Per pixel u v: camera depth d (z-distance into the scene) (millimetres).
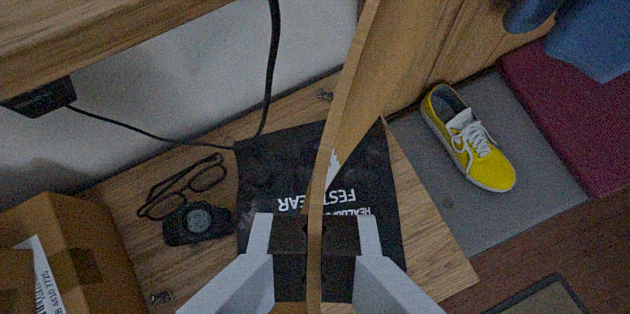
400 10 178
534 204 828
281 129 579
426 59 702
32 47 124
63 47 129
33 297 415
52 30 123
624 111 851
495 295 1232
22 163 473
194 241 482
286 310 141
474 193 843
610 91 865
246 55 476
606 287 1219
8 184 501
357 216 106
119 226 556
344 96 107
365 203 535
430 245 519
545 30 869
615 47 483
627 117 847
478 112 891
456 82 986
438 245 518
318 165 103
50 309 414
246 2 396
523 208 828
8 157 452
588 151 832
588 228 1266
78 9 124
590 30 489
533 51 883
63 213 458
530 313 1204
